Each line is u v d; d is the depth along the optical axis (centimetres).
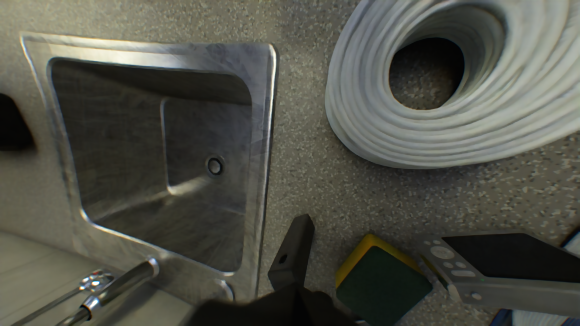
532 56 10.3
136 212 44.0
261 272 26.7
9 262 41.3
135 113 44.0
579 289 11.4
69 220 41.3
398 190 18.2
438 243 16.6
